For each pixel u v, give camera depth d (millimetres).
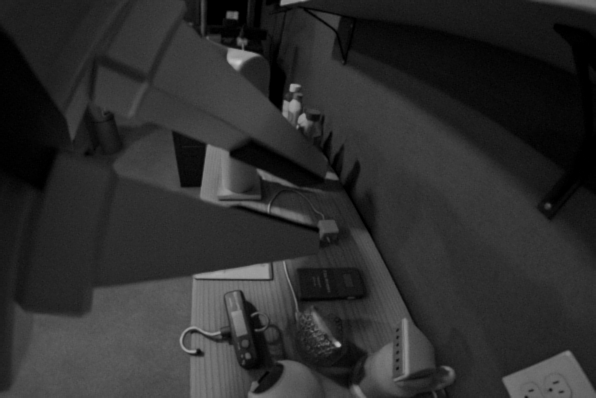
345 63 692
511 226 262
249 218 60
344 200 682
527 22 104
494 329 277
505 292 267
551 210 206
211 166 714
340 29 696
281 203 634
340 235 579
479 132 301
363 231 601
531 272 233
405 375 202
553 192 203
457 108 334
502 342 262
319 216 618
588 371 149
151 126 2473
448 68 336
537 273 225
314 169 80
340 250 544
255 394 207
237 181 592
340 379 343
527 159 235
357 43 608
